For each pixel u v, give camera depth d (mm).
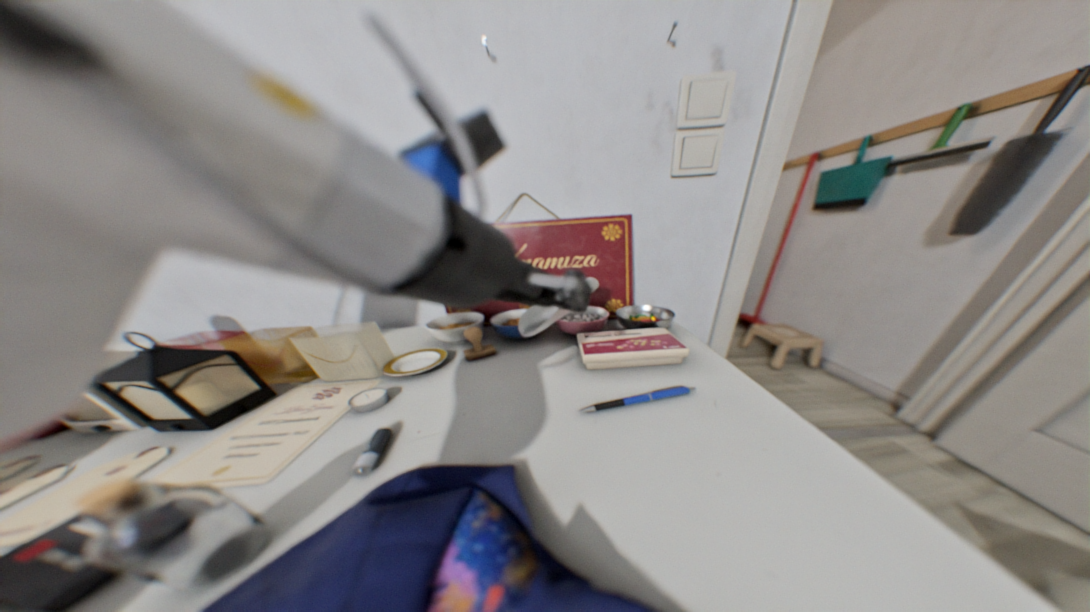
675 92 397
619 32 363
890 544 146
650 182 460
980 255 804
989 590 126
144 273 83
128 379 241
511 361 389
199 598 142
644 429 241
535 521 170
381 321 605
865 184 1037
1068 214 660
